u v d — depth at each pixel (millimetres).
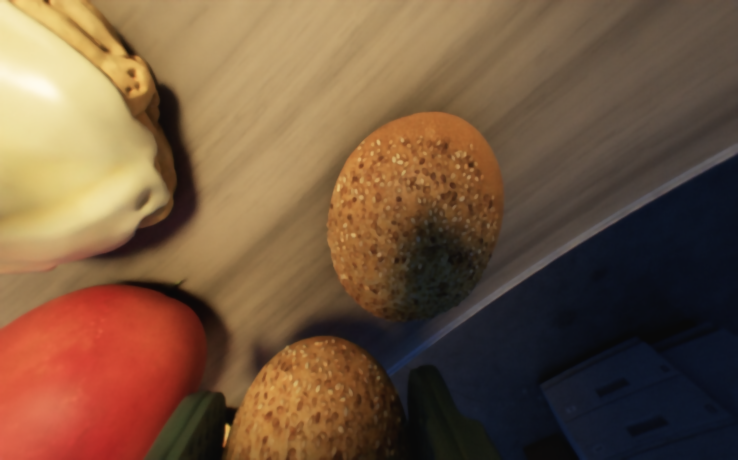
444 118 89
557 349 1753
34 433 77
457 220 83
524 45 100
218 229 110
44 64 65
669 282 1612
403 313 97
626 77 112
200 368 109
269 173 104
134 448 88
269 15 85
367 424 84
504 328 1612
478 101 106
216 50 86
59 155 69
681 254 1533
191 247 111
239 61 88
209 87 90
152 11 81
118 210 78
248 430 83
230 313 128
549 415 2046
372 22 89
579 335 1722
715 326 1802
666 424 1520
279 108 95
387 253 85
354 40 91
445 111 105
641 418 1541
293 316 135
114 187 76
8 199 67
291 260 121
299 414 81
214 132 95
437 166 81
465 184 83
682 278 1608
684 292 1657
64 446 79
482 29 96
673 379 1563
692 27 109
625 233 1429
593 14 101
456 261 91
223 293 123
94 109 69
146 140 79
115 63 74
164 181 89
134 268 111
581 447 1585
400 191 81
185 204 104
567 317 1642
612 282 1564
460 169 83
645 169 131
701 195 1388
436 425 80
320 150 103
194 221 107
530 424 2066
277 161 103
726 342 1603
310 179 107
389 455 86
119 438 85
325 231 118
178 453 73
